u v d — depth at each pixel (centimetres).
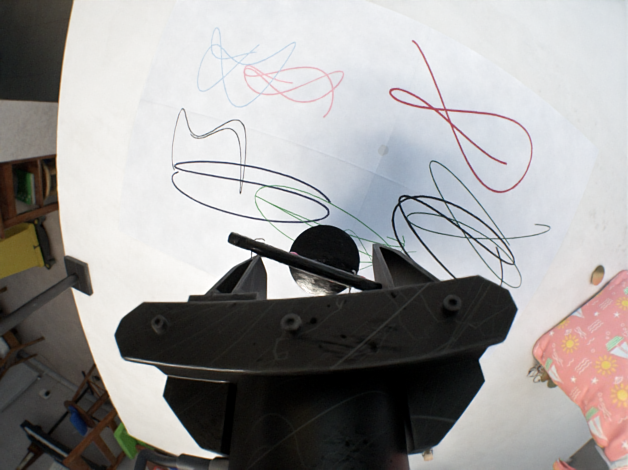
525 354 35.4
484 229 29.2
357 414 6.1
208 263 32.5
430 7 21.5
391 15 22.3
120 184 29.9
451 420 6.4
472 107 24.9
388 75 24.7
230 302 7.1
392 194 28.6
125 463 148.1
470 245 29.9
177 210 30.5
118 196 30.4
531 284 31.1
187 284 33.8
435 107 25.3
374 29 23.0
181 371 8.1
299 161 28.1
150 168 29.0
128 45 23.8
